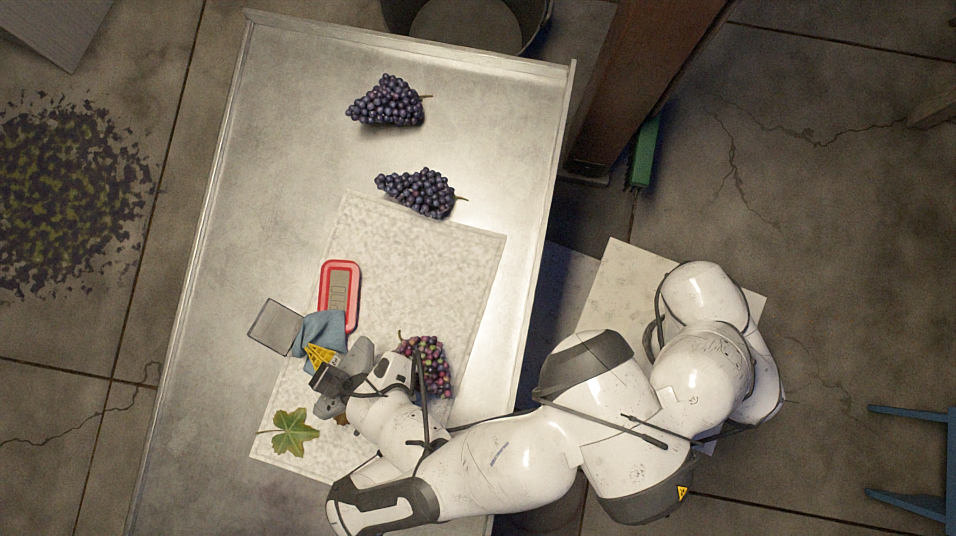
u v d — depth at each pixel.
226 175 1.233
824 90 2.160
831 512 2.015
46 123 2.154
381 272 1.207
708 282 0.931
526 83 1.250
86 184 2.132
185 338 1.200
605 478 0.687
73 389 2.062
